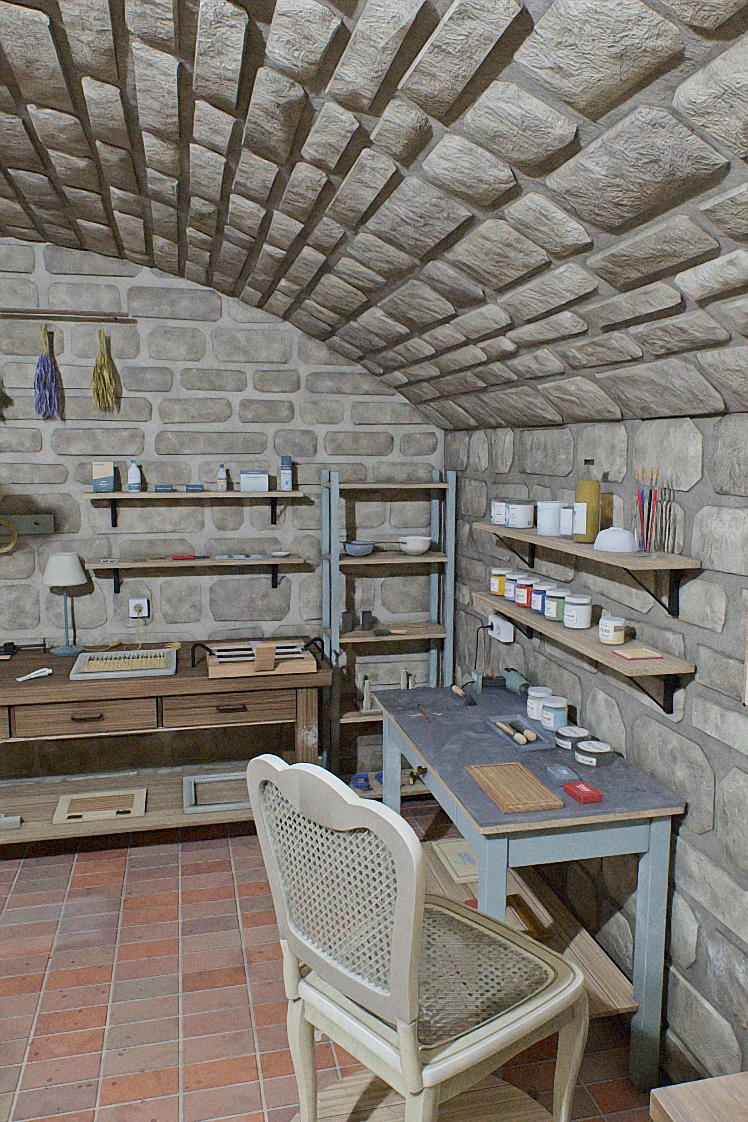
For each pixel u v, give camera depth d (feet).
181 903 11.097
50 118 7.357
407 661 14.562
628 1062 8.247
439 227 6.815
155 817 11.999
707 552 7.110
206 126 6.692
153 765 13.805
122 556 13.231
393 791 10.721
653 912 7.628
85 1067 8.150
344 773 14.537
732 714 6.880
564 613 8.741
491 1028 4.826
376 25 4.510
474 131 5.137
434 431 14.168
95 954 9.965
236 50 5.289
